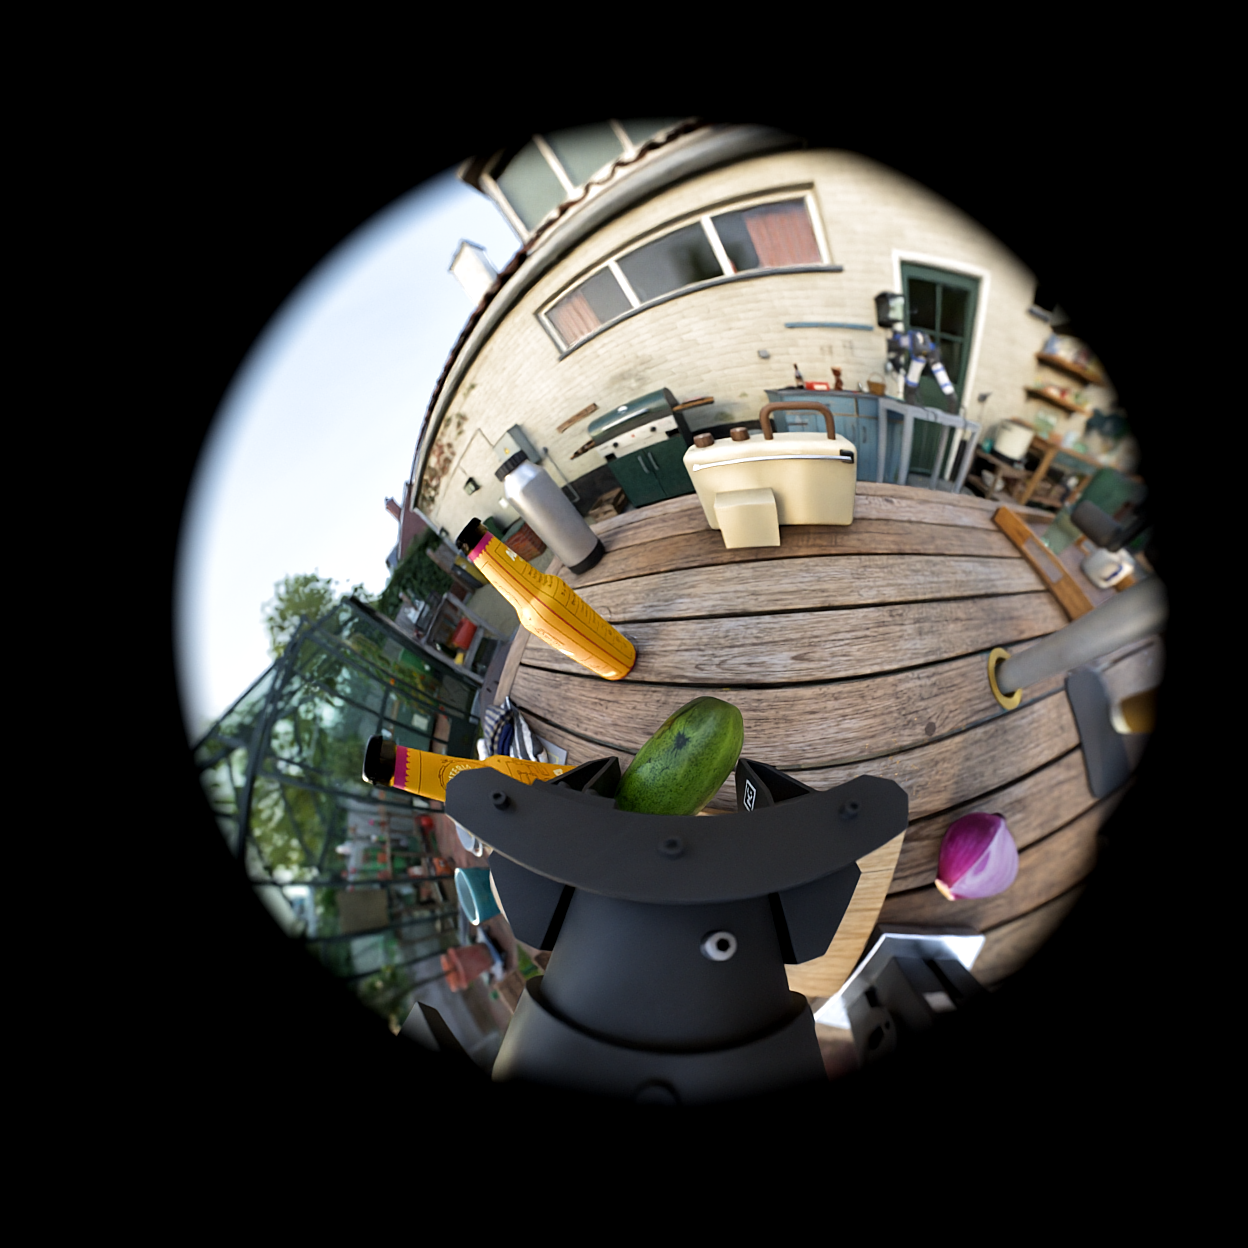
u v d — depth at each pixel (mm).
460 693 1685
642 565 359
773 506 227
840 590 208
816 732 151
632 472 1484
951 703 77
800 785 61
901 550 184
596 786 64
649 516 443
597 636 208
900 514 206
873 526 223
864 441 807
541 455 1818
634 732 219
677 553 342
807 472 201
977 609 83
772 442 189
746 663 216
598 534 500
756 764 83
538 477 264
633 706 237
